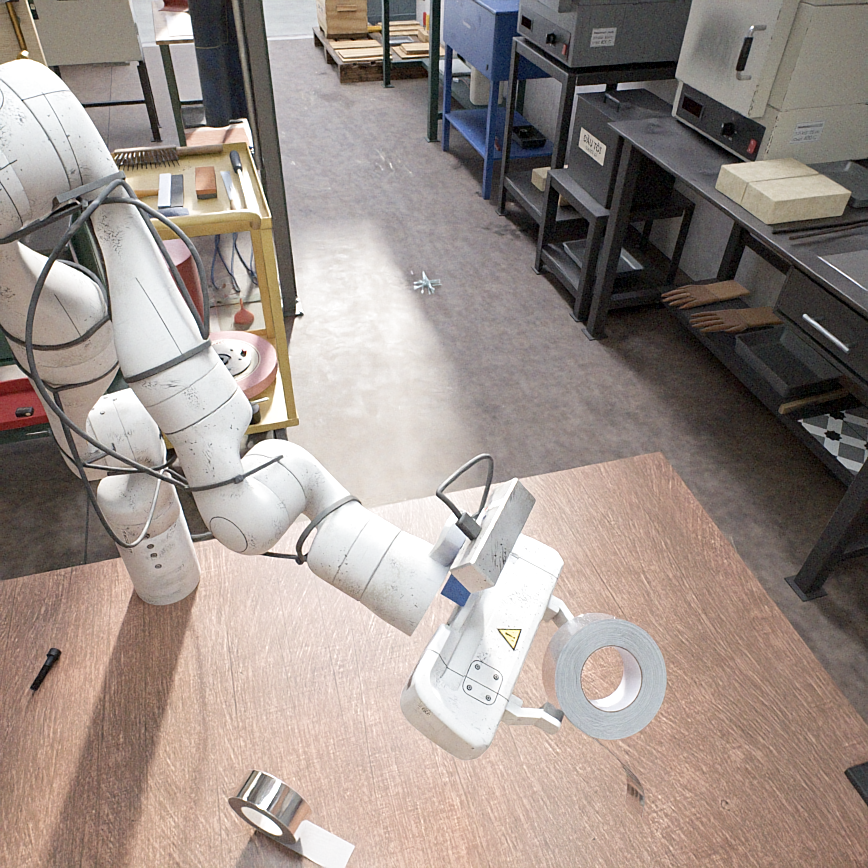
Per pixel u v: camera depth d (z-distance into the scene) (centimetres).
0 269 51.5
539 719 56.0
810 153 205.1
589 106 264.0
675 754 87.3
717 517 214.7
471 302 300.8
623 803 82.9
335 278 312.5
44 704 90.0
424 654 55.0
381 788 83.5
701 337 259.7
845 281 161.1
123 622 99.0
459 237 343.8
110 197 50.3
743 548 206.1
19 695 90.8
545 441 237.8
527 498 53.7
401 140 435.4
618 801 83.1
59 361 62.8
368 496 217.6
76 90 489.2
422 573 57.5
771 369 233.0
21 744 86.2
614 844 79.6
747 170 190.9
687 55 215.9
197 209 179.9
